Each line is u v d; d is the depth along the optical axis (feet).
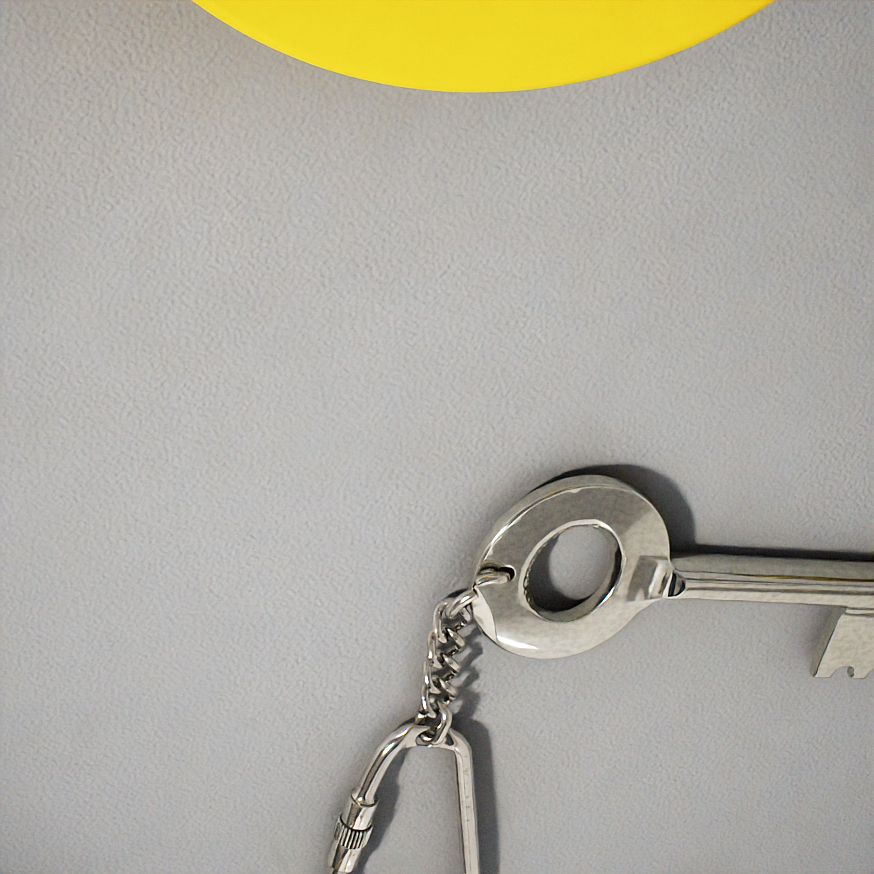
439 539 1.231
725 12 0.982
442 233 1.124
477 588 1.234
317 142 1.080
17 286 1.086
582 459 1.223
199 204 1.084
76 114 1.043
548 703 1.317
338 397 1.164
